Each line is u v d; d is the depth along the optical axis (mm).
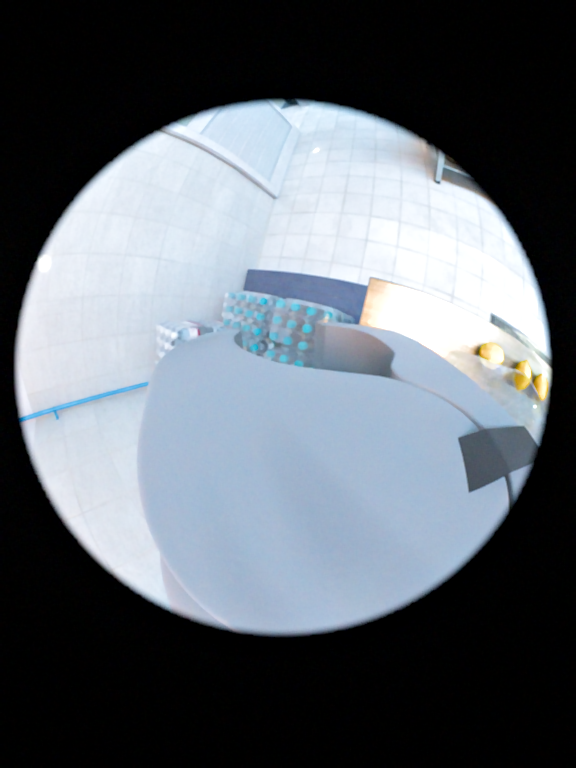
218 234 990
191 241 863
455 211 545
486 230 447
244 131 536
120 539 213
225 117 353
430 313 301
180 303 993
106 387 716
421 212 697
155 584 144
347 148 736
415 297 312
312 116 658
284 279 1168
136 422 679
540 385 116
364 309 376
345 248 1042
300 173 1016
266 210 1207
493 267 517
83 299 477
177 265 866
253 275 1284
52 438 315
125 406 741
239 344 72
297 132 797
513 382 186
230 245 1113
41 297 256
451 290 751
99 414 604
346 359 76
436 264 763
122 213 441
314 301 1096
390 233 863
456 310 266
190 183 626
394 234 852
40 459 195
